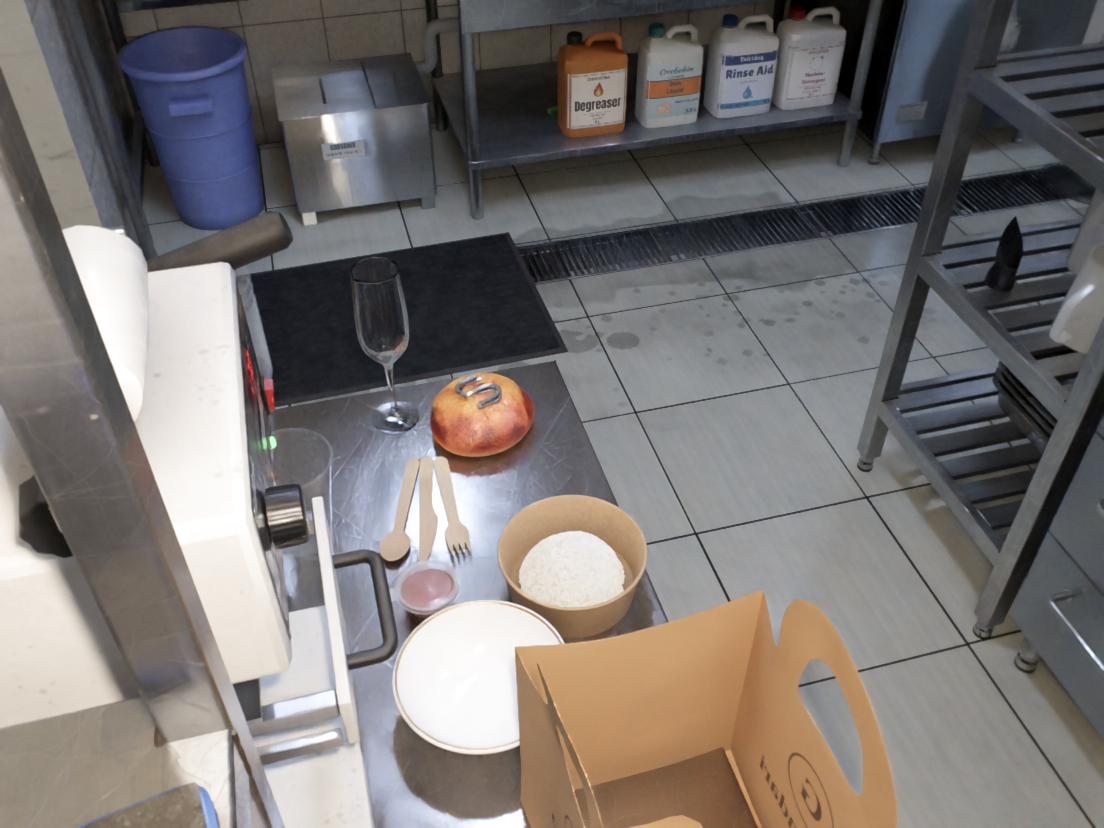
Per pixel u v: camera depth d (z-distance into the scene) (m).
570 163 3.380
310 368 2.577
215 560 0.547
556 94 3.321
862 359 2.610
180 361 0.634
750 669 0.831
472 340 2.662
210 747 0.449
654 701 0.817
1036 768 1.772
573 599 1.002
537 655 0.746
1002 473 2.305
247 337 0.719
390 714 0.947
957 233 3.055
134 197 2.782
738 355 2.623
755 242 3.023
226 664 0.605
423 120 2.962
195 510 0.541
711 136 3.139
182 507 0.542
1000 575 1.855
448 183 3.282
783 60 3.148
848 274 2.896
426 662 0.955
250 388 0.661
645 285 2.856
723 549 2.139
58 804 0.430
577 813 0.656
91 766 0.443
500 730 0.922
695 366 2.590
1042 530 1.761
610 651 0.755
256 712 0.705
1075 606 1.669
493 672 0.969
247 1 3.174
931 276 1.898
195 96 2.774
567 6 2.735
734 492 2.262
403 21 3.340
